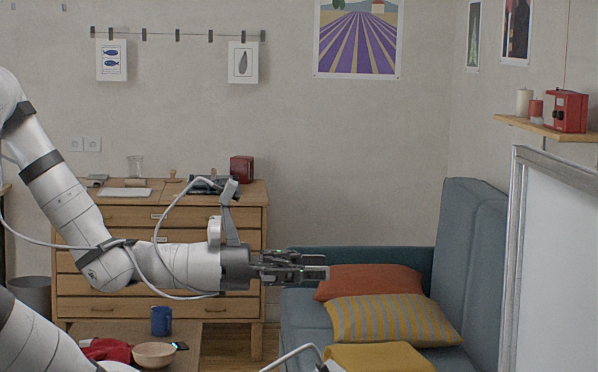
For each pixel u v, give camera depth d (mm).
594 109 2997
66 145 4854
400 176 4991
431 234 5055
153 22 4777
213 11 4787
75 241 1411
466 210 3688
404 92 4917
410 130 4953
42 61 4776
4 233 4845
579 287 1657
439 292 3998
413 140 4963
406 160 4978
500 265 3209
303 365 3188
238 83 4856
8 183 4868
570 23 3217
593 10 3014
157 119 4861
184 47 4808
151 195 4385
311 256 1502
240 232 4329
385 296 3542
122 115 4846
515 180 1948
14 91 1384
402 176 4991
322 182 4970
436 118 4951
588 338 1613
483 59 4316
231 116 4882
